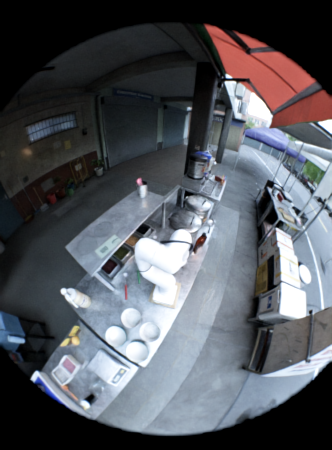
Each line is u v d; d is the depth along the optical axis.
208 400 0.467
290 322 0.621
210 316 1.288
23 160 1.401
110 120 3.202
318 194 1.310
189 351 0.981
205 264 1.821
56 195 2.850
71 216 2.332
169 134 6.920
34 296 1.032
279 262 1.205
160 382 0.682
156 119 5.186
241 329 1.131
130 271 0.818
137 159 5.173
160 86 2.738
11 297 0.792
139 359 0.416
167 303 0.617
